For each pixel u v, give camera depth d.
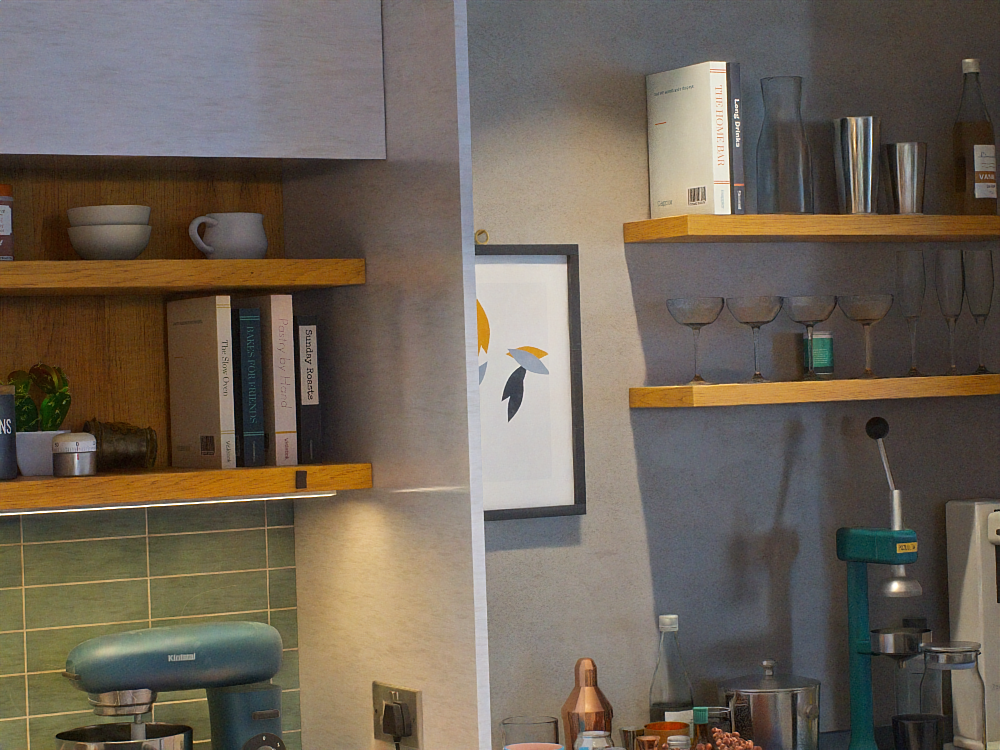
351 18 3.550
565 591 4.156
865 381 4.227
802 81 4.420
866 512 4.475
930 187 4.562
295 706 3.889
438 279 3.448
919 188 4.383
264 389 3.672
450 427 3.430
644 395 4.180
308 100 3.514
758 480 4.357
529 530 4.123
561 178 4.165
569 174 4.173
